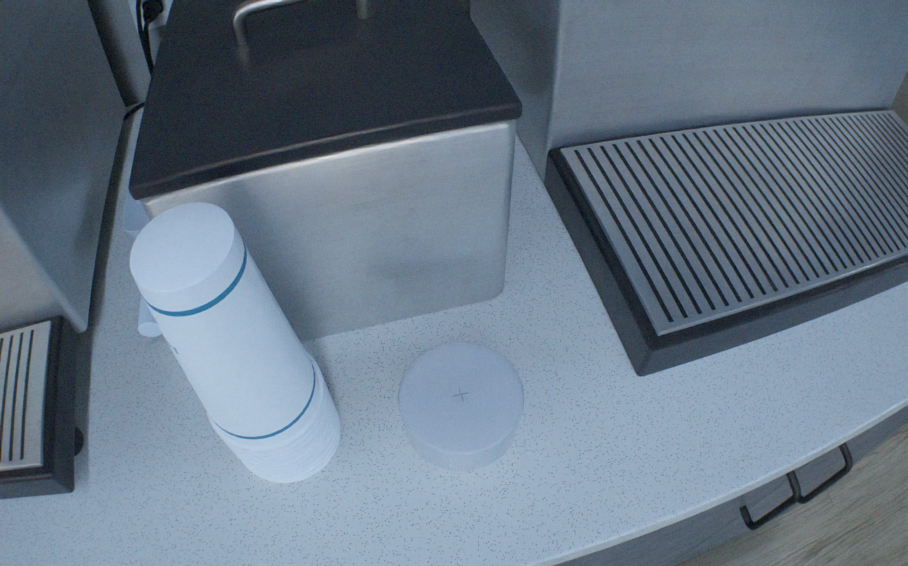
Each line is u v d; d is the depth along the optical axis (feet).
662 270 1.633
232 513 1.428
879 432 2.231
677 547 2.557
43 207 1.440
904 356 1.627
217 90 1.324
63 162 1.612
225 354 1.039
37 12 1.408
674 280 1.614
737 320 1.555
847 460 1.781
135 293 1.853
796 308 1.598
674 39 1.711
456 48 1.385
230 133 1.221
